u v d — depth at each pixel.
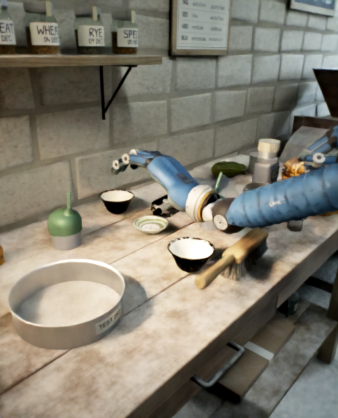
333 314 1.627
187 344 0.632
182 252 0.866
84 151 1.135
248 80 1.690
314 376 1.650
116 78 1.148
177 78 1.345
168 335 0.651
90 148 1.146
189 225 1.060
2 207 0.985
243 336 0.840
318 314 1.668
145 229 1.012
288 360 1.418
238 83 1.638
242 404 1.239
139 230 0.989
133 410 0.518
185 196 0.868
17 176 0.994
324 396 1.555
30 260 0.874
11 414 0.508
